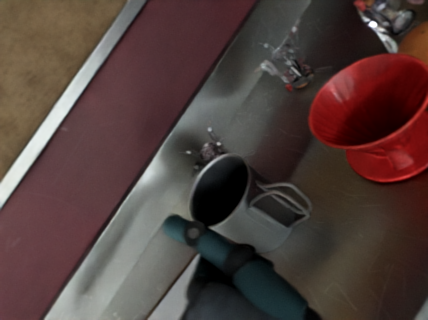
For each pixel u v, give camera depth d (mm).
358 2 404
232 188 431
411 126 263
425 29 301
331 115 338
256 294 147
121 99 515
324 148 412
